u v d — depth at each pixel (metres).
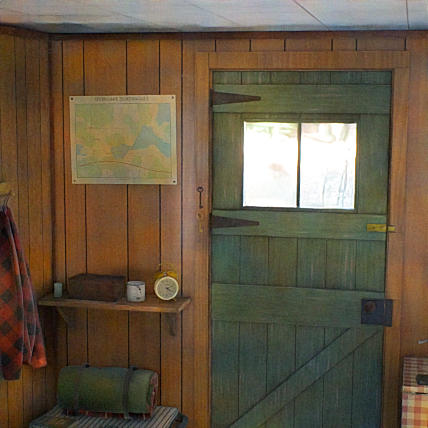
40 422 3.818
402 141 3.852
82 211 4.217
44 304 4.069
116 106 4.113
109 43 4.083
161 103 4.067
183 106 4.049
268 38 3.918
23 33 3.846
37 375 4.151
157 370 4.243
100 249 4.223
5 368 3.626
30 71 3.959
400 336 3.980
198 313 4.146
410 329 3.967
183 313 4.178
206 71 3.990
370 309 3.923
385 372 3.999
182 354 4.206
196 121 4.029
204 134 4.029
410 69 3.821
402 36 3.799
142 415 3.965
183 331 4.190
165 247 4.155
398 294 3.941
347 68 3.876
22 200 3.924
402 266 3.938
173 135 4.075
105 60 4.097
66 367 4.023
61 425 3.784
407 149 3.867
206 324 4.145
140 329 4.234
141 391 3.883
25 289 3.639
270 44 3.931
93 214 4.207
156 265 4.175
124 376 3.936
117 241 4.200
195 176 4.064
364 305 3.934
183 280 4.157
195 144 4.044
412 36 3.790
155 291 4.037
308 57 3.888
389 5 2.798
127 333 4.250
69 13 3.134
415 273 3.930
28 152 3.968
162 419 3.976
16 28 3.777
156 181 4.121
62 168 4.210
